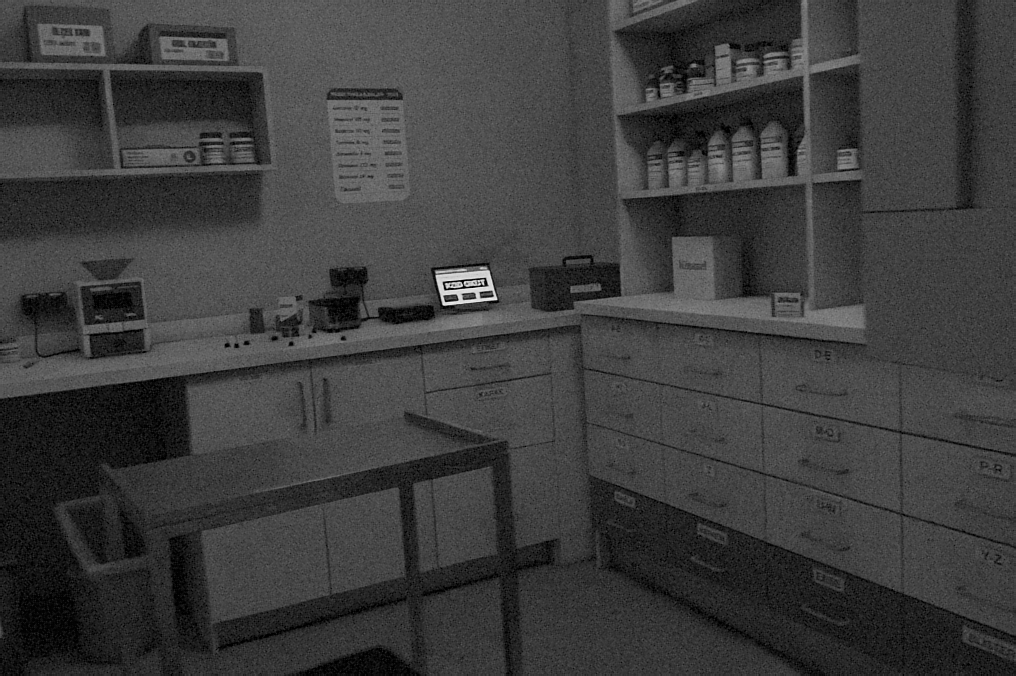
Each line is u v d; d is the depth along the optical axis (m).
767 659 2.623
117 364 2.759
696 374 2.736
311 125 3.477
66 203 3.116
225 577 2.849
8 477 3.100
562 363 3.353
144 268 3.246
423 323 3.342
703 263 3.025
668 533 2.947
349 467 1.604
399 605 3.157
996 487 1.931
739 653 2.668
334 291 3.372
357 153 3.567
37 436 3.131
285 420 2.897
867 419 2.204
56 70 2.915
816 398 2.337
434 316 3.565
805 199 2.877
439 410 3.139
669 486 2.914
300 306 3.183
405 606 3.146
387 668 1.931
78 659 2.903
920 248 0.964
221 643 2.929
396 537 3.103
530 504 3.335
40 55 2.886
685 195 3.370
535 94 3.905
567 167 4.004
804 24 2.467
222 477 1.592
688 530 2.855
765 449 2.518
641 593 3.128
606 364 3.144
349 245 3.582
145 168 3.034
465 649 2.802
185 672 2.770
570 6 3.915
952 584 2.051
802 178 2.539
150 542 1.336
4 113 3.012
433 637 2.897
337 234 3.557
